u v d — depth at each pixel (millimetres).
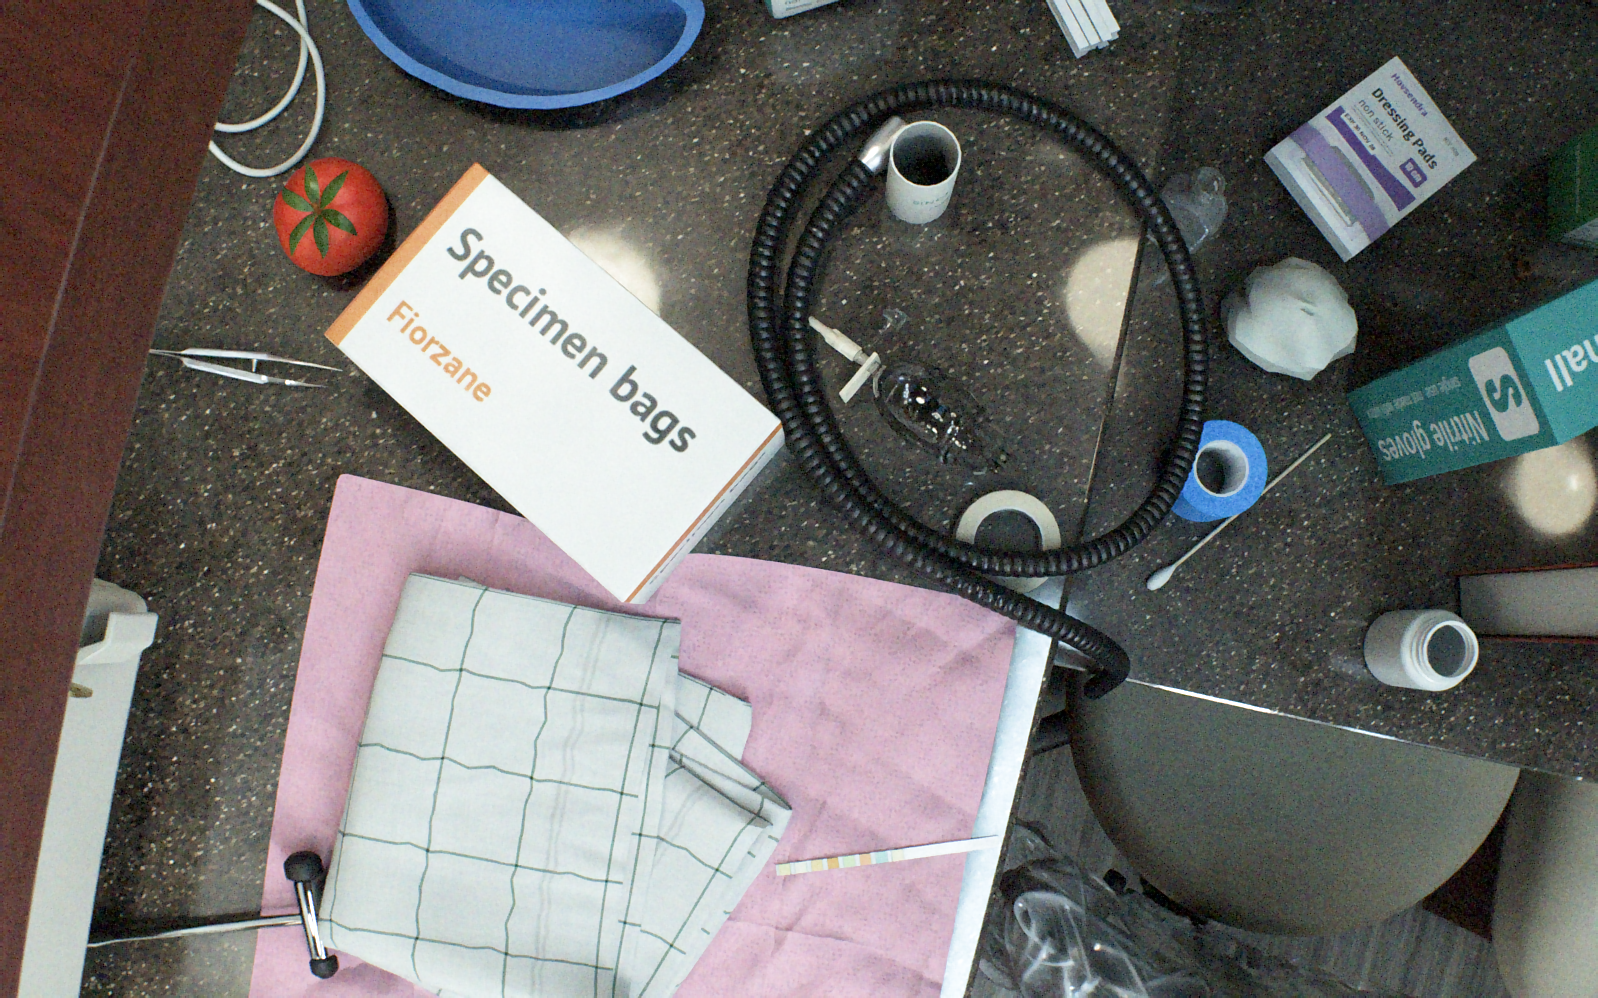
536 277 669
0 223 141
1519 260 921
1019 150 750
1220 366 920
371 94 753
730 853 713
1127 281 745
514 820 707
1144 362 920
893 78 753
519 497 661
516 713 711
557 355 666
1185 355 752
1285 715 904
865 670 730
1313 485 914
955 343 743
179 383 742
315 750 727
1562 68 935
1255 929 1113
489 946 694
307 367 742
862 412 740
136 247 211
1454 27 937
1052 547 723
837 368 742
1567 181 897
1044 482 738
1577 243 920
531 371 665
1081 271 745
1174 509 907
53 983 621
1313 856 1104
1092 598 909
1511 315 816
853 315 744
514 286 668
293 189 707
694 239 747
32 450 194
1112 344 743
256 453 739
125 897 722
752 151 750
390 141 751
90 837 640
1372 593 909
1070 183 749
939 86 739
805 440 719
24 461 192
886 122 736
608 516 660
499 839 706
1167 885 1114
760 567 734
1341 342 872
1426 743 902
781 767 726
